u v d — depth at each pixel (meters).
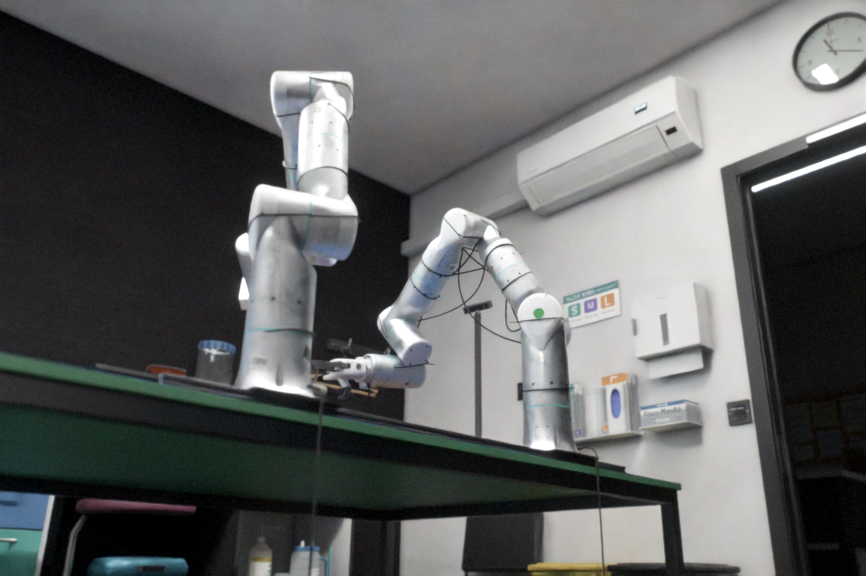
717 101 3.068
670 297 2.870
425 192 4.413
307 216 1.415
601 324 3.222
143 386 1.080
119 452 1.607
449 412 3.790
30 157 2.999
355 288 4.028
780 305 5.422
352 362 2.133
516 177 3.857
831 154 2.723
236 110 3.706
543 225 3.627
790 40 2.891
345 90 1.658
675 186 3.116
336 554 3.110
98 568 2.440
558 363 1.919
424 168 4.212
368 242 4.178
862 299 5.016
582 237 3.424
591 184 3.337
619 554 2.885
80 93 3.213
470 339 3.810
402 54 3.293
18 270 2.863
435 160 4.129
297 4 3.012
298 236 1.415
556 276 3.483
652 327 2.896
